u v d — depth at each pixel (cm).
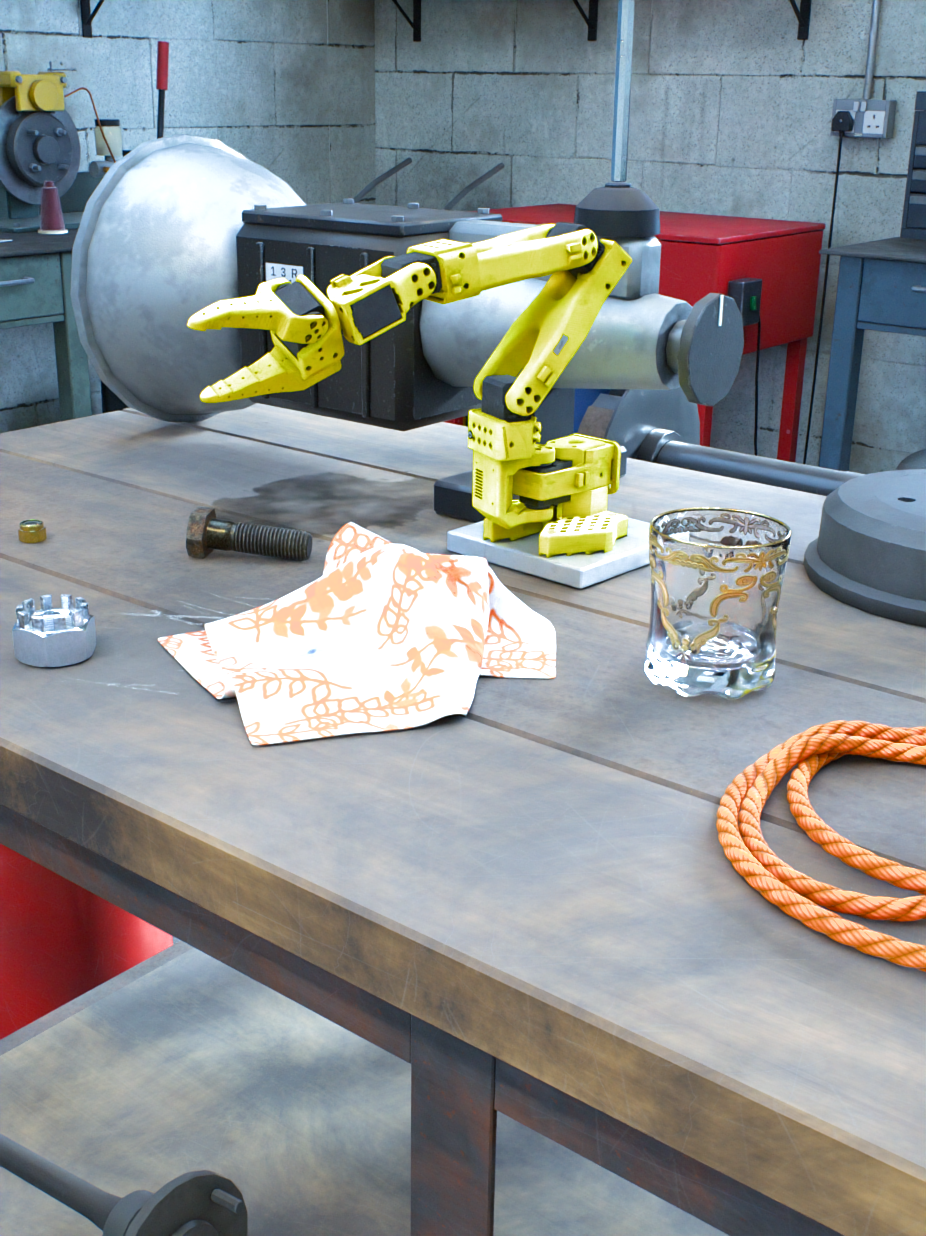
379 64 446.9
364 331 96.0
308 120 431.8
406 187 452.9
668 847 71.2
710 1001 59.3
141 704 86.5
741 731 84.2
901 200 356.9
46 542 116.2
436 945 63.1
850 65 356.2
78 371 309.6
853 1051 56.4
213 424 156.5
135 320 141.0
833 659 95.0
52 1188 133.2
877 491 109.5
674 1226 137.2
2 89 327.1
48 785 79.5
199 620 100.1
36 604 102.6
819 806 75.5
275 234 133.0
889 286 290.8
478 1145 68.4
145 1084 155.4
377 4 441.4
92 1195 130.5
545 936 63.6
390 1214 138.1
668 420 188.2
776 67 368.0
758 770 77.0
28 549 114.5
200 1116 150.8
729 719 85.7
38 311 298.5
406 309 97.1
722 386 118.1
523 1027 60.8
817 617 102.5
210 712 85.6
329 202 446.4
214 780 77.3
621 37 113.5
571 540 108.9
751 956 62.4
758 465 176.3
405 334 126.6
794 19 361.9
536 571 109.3
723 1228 60.1
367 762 79.6
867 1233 52.3
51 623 94.3
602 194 116.3
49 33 358.8
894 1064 55.7
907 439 372.0
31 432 151.9
